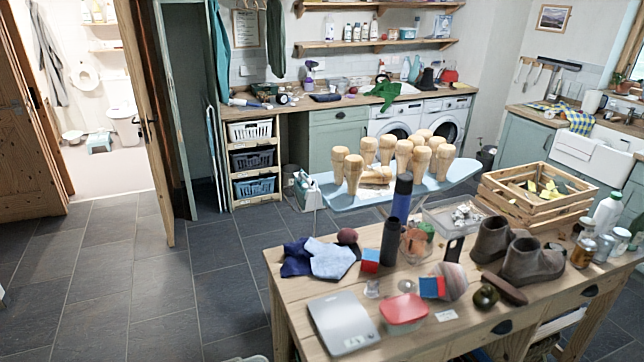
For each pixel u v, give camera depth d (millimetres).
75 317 2196
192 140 3455
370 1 3239
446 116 3666
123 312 2239
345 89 3512
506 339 1545
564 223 1599
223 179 3297
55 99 4270
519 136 3163
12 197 2947
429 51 3963
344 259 1358
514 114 3164
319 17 3356
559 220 1569
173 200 3352
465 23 3658
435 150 1926
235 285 2456
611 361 1958
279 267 1358
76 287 2415
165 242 2855
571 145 2697
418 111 3529
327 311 1155
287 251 1386
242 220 3133
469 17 3595
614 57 2905
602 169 2522
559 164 2848
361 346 1043
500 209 1626
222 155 3000
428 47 3935
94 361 1940
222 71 2628
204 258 2695
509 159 3305
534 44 3469
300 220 3142
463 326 1127
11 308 2244
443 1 3562
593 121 2889
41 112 3064
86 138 4743
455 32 3807
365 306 1197
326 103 3092
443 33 3736
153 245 2820
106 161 4137
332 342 1054
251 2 3085
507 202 1572
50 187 3013
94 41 4207
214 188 3615
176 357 1973
